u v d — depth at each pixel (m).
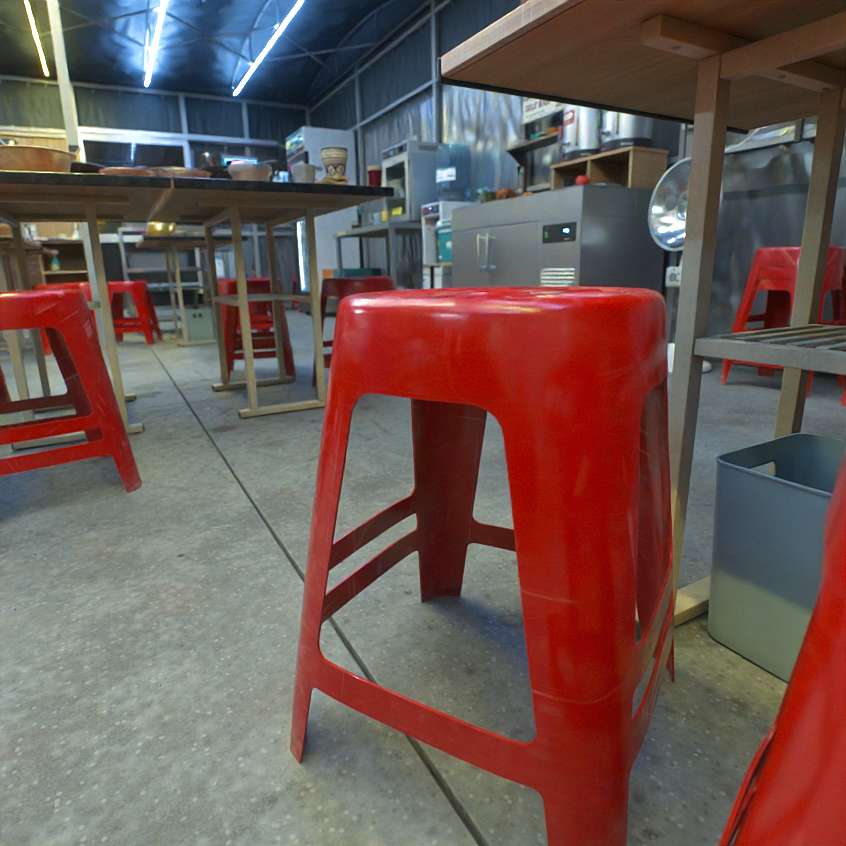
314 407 2.044
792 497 0.605
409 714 0.467
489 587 0.874
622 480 0.404
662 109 0.855
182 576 0.924
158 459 1.522
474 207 3.298
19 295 1.113
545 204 2.776
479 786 0.534
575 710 0.406
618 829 0.429
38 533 1.090
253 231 7.191
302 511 1.169
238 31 5.541
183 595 0.869
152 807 0.517
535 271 2.915
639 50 0.617
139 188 1.493
